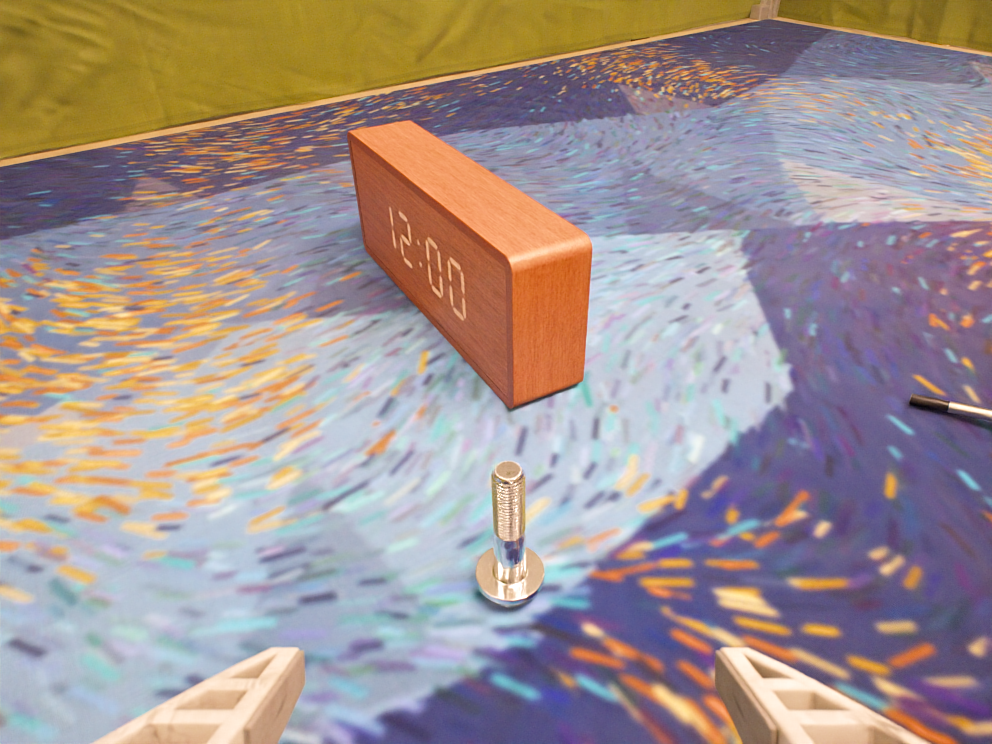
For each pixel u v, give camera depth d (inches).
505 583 8.43
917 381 12.11
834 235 16.77
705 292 14.70
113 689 7.84
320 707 7.63
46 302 14.87
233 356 13.11
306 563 9.21
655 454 10.76
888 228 17.02
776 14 39.05
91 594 8.88
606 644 8.18
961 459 10.55
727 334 13.40
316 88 27.05
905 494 10.00
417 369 12.67
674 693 7.69
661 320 13.85
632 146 22.16
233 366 12.85
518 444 11.00
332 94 27.51
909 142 21.99
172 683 7.89
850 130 23.04
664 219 17.68
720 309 14.14
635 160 21.14
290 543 9.48
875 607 8.51
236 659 8.11
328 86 27.26
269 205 18.87
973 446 10.77
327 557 9.28
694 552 9.23
